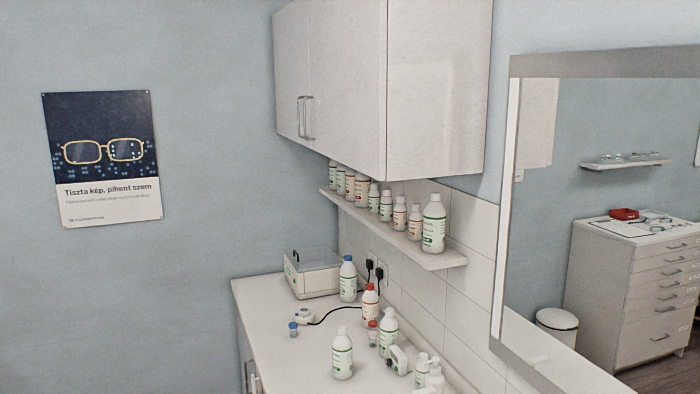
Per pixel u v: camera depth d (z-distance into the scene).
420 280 1.588
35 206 1.866
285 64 1.859
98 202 1.941
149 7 1.849
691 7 0.682
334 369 1.473
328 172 2.293
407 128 1.099
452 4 1.066
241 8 1.974
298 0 1.597
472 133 1.168
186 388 2.289
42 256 1.918
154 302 2.133
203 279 2.192
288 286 2.154
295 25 1.664
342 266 1.977
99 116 1.867
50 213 1.892
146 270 2.087
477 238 1.255
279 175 2.207
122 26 1.830
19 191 1.833
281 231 2.277
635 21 0.771
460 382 1.389
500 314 1.144
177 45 1.919
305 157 2.233
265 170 2.177
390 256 1.802
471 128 1.163
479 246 1.250
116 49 1.842
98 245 1.989
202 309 2.224
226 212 2.157
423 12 1.045
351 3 1.156
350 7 1.165
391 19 1.022
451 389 1.422
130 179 1.966
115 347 2.116
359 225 2.084
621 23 0.796
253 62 2.044
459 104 1.135
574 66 0.860
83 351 2.068
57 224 1.911
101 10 1.791
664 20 0.724
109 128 1.891
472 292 1.302
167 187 2.037
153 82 1.919
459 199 1.318
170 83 1.943
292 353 1.622
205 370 2.303
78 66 1.807
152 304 2.132
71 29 1.769
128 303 2.091
